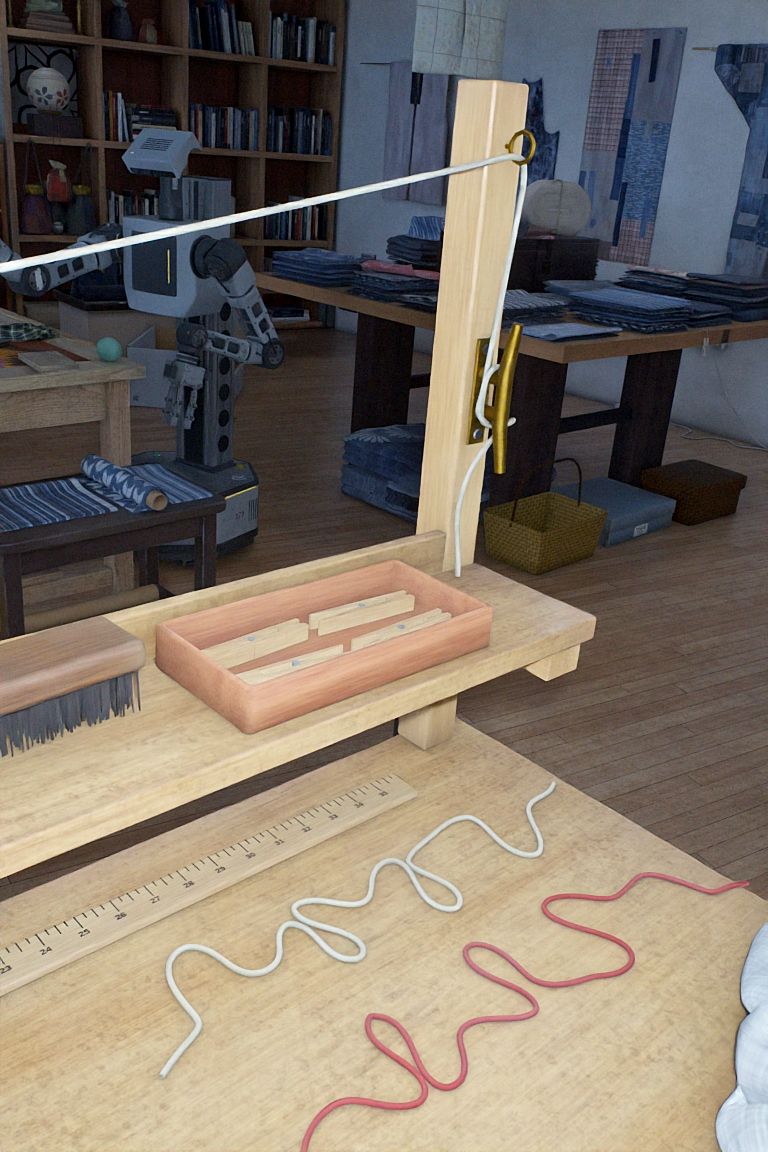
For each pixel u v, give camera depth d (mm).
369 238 7283
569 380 6253
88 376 2558
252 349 3176
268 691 573
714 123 5245
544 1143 543
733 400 5485
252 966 643
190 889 695
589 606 3339
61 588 2755
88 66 6404
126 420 2705
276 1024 603
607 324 3587
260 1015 608
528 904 715
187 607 658
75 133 6398
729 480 4211
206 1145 528
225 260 2985
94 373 2566
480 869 745
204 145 6842
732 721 2716
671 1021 627
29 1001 605
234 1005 613
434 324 3520
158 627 626
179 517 2382
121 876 710
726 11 5081
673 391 4281
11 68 6361
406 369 4336
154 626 645
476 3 4765
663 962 673
